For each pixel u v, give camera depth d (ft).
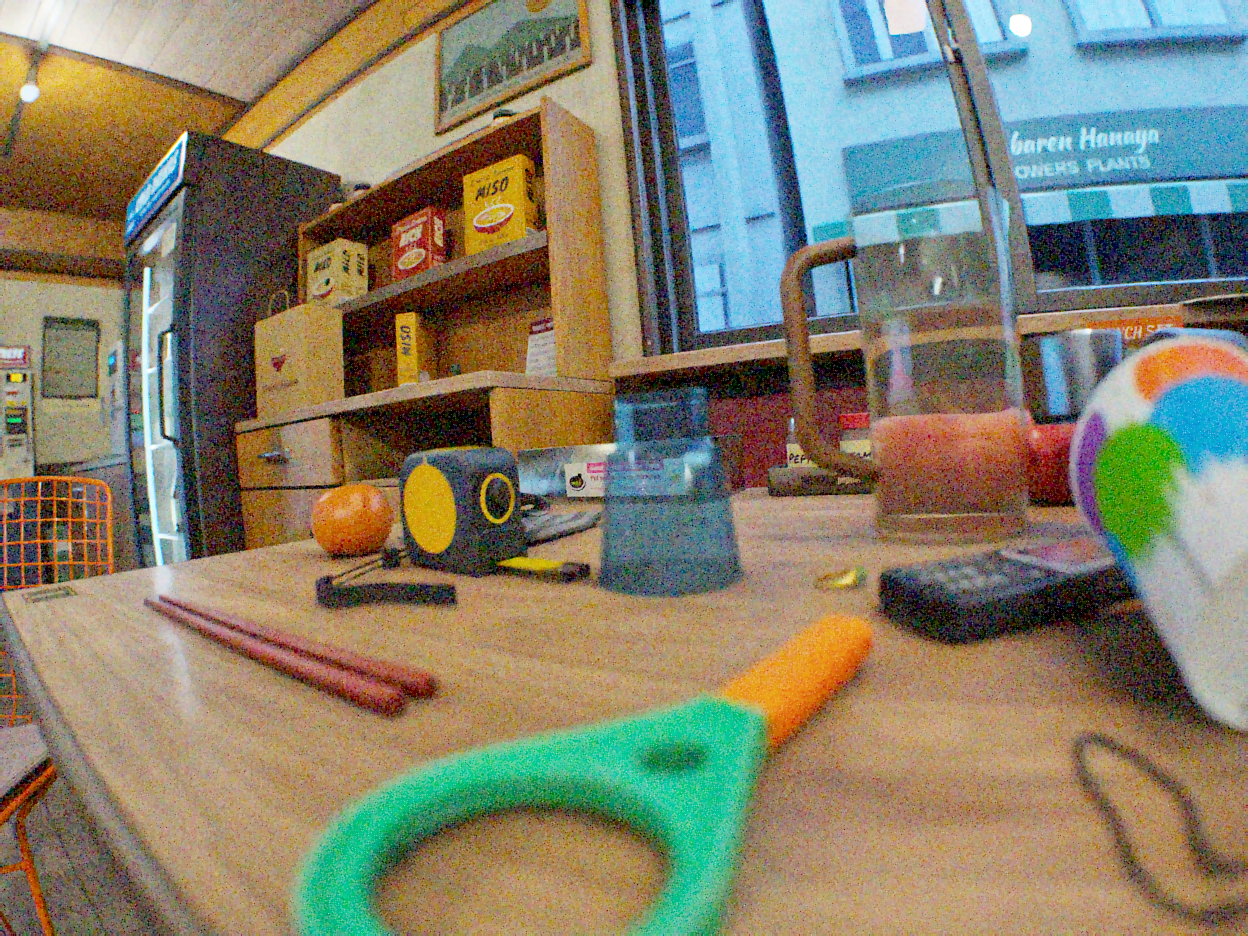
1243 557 0.232
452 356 4.950
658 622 0.711
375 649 0.657
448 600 0.835
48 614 0.763
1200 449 0.294
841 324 3.566
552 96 4.339
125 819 0.282
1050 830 0.228
